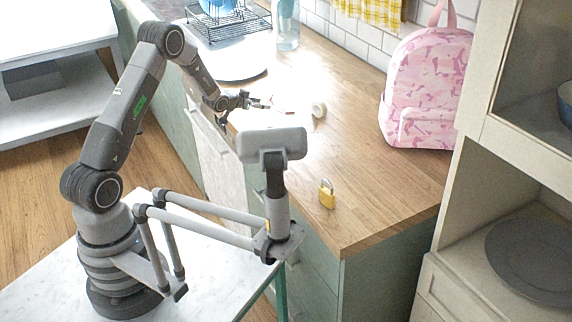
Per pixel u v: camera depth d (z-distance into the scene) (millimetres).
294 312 1570
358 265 1086
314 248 1193
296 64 1746
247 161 596
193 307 1113
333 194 1089
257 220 677
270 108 1495
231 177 1729
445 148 1240
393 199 1128
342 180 1193
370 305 1232
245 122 1433
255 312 1931
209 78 1176
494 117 778
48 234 2342
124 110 948
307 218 1120
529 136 727
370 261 1104
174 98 2214
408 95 1183
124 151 966
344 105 1492
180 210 1388
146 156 2847
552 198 1166
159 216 729
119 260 988
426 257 1090
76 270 1219
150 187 2608
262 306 1953
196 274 1193
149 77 979
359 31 1707
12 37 2352
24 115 2840
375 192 1151
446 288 1073
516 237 1096
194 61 1102
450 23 1162
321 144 1324
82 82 3166
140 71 968
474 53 765
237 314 1095
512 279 994
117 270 1010
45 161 2845
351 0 1560
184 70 1132
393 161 1248
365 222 1070
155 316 1097
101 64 3386
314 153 1291
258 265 1209
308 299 1382
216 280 1175
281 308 1350
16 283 1192
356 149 1299
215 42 1953
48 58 2507
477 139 822
